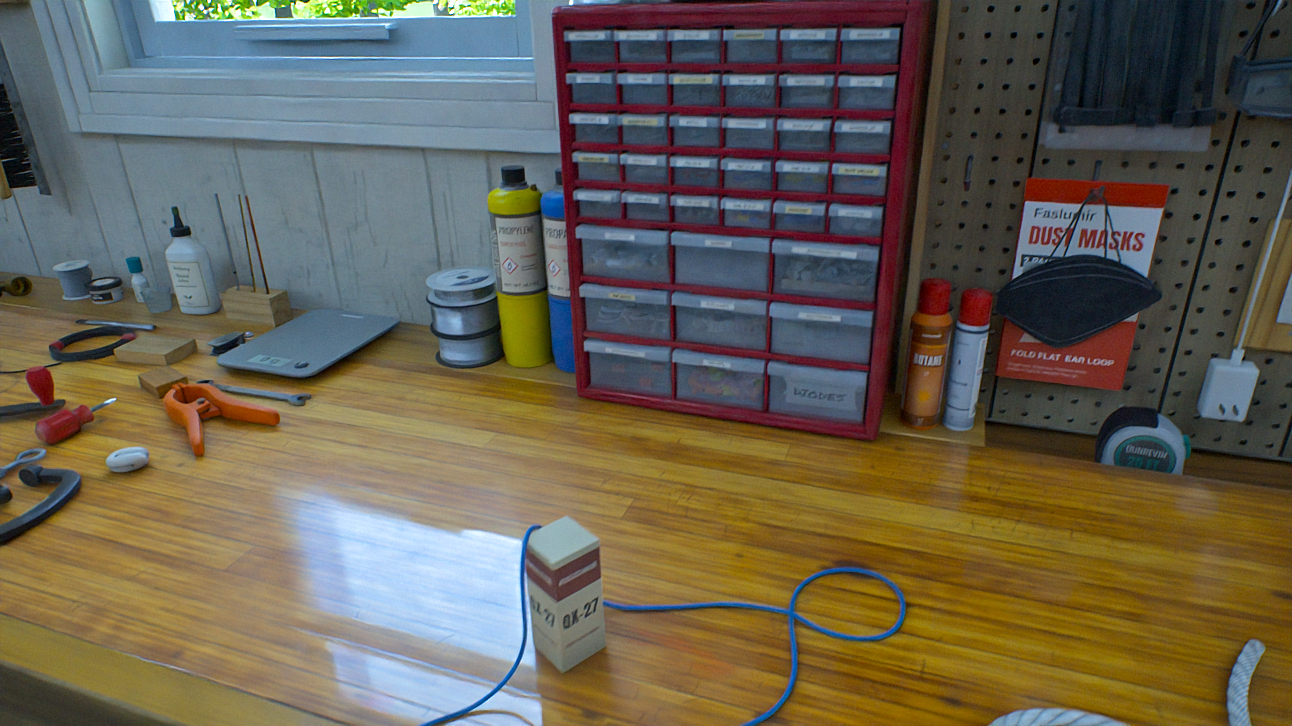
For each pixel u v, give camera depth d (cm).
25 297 146.6
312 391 108.9
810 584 71.6
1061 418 98.9
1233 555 73.8
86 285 141.0
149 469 91.7
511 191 104.9
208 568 75.5
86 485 89.0
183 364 118.0
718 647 65.0
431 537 79.0
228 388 109.0
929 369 92.4
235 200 133.6
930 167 92.3
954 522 79.3
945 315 90.7
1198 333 90.0
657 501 83.7
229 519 82.6
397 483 87.9
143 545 78.9
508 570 74.3
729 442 94.2
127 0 133.1
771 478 87.1
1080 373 93.9
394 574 74.1
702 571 73.5
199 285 133.9
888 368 96.9
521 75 108.1
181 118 128.5
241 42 129.1
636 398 102.1
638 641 65.8
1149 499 82.0
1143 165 85.4
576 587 60.9
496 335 116.5
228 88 124.0
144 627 68.6
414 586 72.6
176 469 91.6
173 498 86.3
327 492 86.6
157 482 89.2
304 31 120.7
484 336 113.3
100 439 98.3
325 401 106.1
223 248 138.8
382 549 77.5
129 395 109.1
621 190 92.0
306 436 97.8
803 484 85.9
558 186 103.3
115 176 140.8
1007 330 94.9
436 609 69.8
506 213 104.5
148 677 63.6
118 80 130.8
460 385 109.5
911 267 97.4
